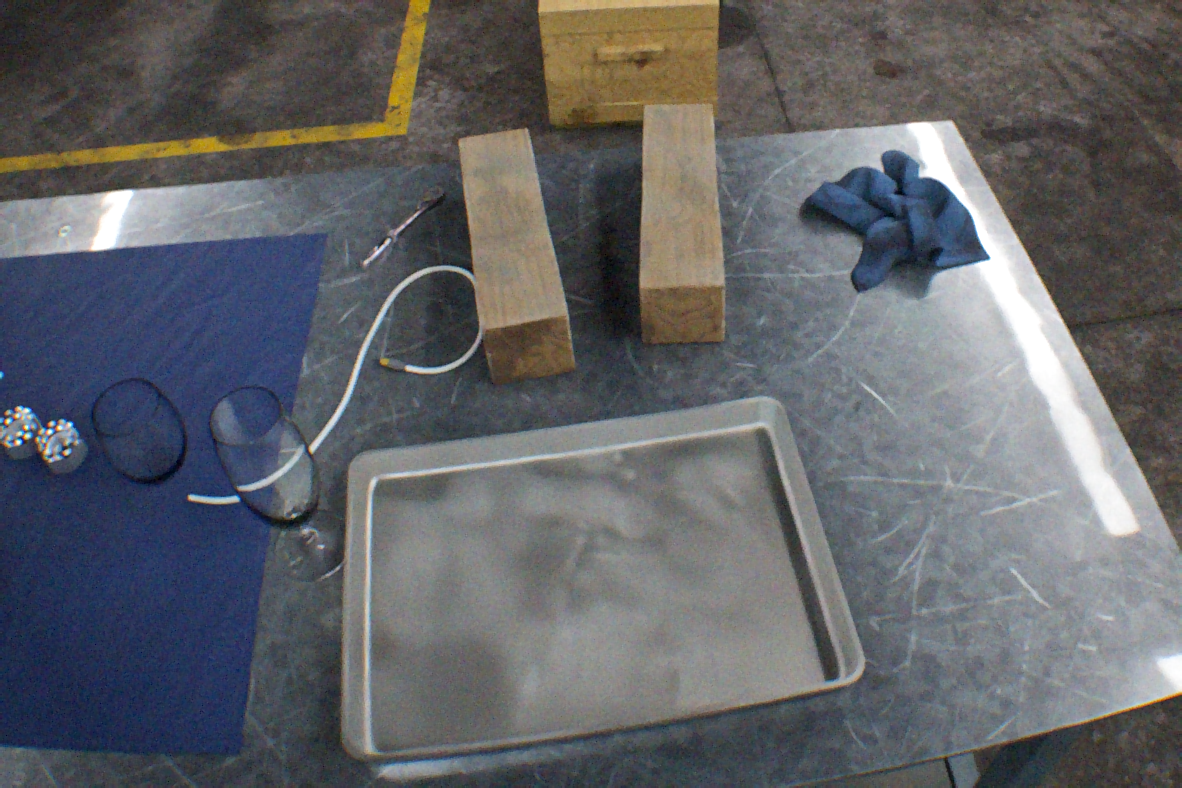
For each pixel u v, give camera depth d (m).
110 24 3.320
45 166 2.642
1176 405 2.065
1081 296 2.338
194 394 0.980
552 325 0.985
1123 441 0.968
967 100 2.997
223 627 0.773
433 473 0.922
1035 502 0.912
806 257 1.184
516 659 0.776
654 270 1.034
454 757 0.704
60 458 0.870
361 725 0.711
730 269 1.165
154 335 1.042
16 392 0.958
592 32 2.599
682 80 2.733
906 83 3.063
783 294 1.134
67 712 0.686
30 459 0.890
